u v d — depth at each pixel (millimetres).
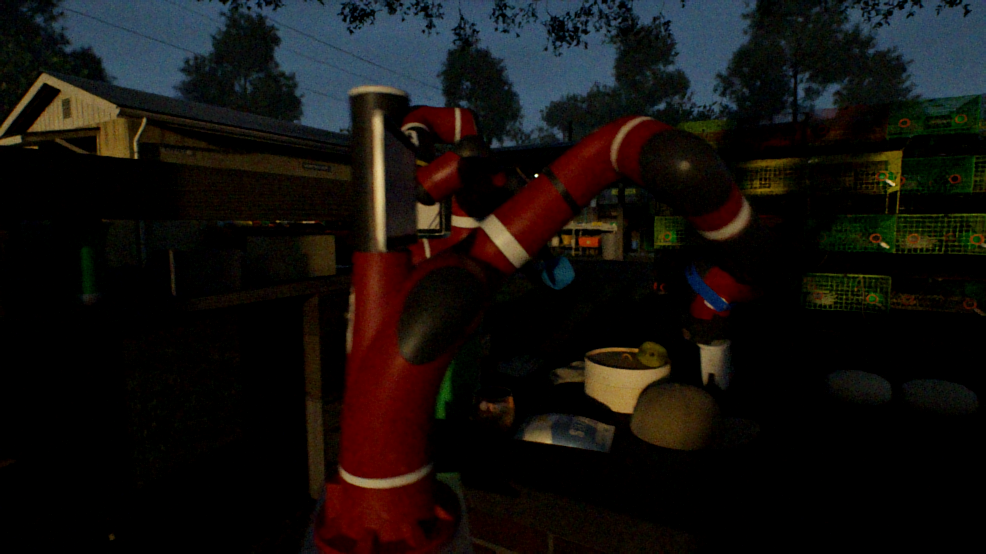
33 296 1130
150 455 1971
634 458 929
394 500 652
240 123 9931
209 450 2058
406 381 623
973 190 4697
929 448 931
